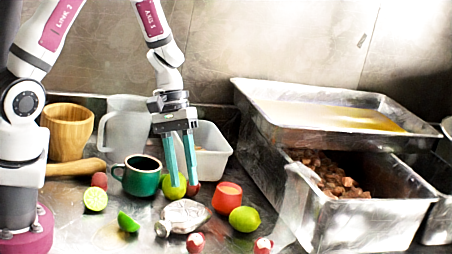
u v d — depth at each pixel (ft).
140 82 4.911
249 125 4.900
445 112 6.193
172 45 3.524
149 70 4.895
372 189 4.773
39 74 2.944
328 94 5.405
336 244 3.899
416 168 5.117
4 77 2.902
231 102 5.276
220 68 5.101
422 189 4.204
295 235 4.088
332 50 5.389
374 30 5.448
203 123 5.068
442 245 4.395
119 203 4.031
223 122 5.248
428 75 5.897
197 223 3.813
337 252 3.942
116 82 4.841
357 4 5.273
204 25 4.885
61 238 3.476
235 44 5.051
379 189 4.686
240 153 5.082
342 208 3.751
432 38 5.714
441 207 4.179
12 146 2.937
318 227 3.808
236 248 3.808
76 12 2.972
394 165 4.544
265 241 3.715
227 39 5.007
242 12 4.948
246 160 4.954
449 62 5.921
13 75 2.900
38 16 2.880
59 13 2.896
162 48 3.501
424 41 5.697
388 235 4.048
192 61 4.987
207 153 4.464
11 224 3.126
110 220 3.799
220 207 4.129
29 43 2.847
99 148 4.786
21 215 3.140
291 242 4.021
